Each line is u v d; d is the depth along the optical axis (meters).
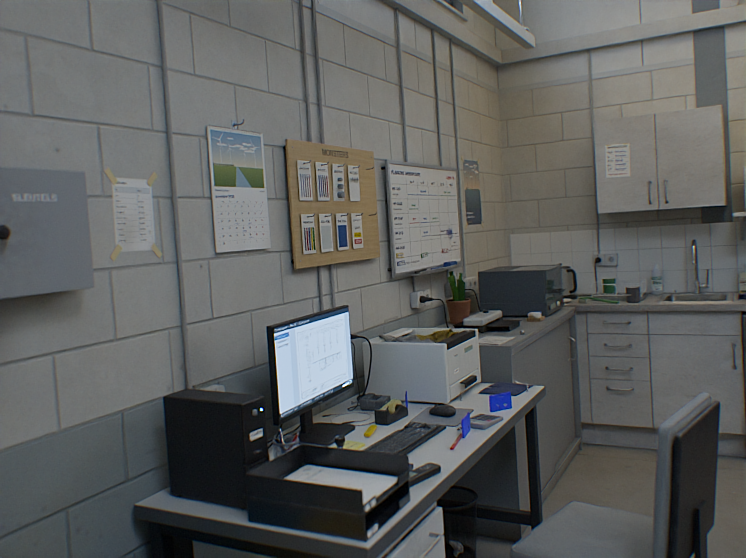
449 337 2.888
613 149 4.400
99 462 1.854
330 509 1.635
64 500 1.755
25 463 1.665
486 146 4.788
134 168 2.000
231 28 2.410
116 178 1.940
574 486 3.735
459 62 4.383
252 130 2.492
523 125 4.998
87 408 1.827
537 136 4.955
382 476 1.820
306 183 2.709
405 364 2.821
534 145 4.969
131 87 2.002
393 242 3.374
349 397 3.022
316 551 1.637
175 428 1.938
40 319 1.716
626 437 4.315
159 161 2.087
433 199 3.843
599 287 4.814
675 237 4.560
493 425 2.446
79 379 1.809
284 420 2.237
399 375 2.838
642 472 3.872
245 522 1.752
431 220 3.807
